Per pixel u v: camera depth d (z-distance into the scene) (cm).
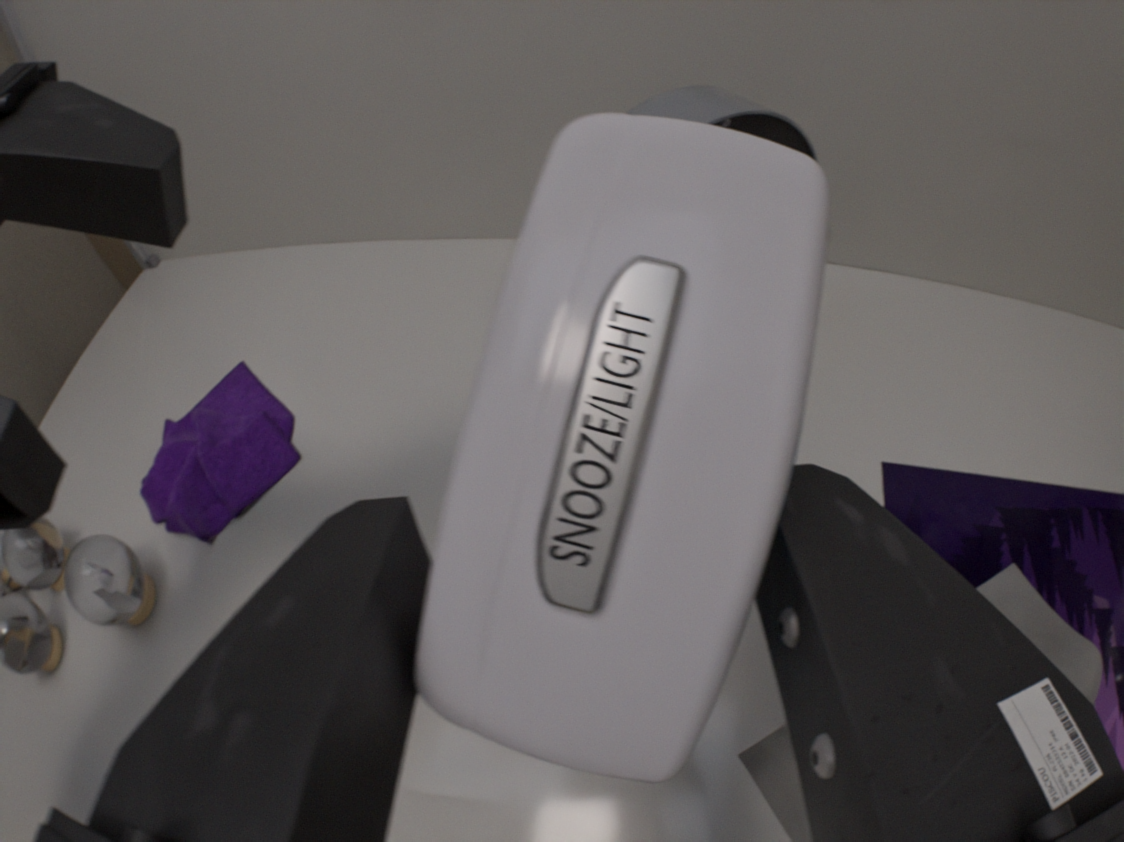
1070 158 31.0
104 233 9.7
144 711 32.5
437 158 50.0
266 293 59.0
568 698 7.6
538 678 7.6
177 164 9.2
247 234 63.3
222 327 56.9
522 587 7.6
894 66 32.0
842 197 43.9
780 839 25.3
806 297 7.4
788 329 7.3
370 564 8.1
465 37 38.4
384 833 6.4
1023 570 31.4
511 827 27.7
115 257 107.7
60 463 7.3
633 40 36.5
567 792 28.7
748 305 7.4
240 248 65.8
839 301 47.6
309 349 52.2
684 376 7.3
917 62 30.9
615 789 28.6
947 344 43.5
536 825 27.7
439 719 32.0
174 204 9.8
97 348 60.9
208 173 54.5
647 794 28.2
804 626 6.7
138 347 58.5
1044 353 41.6
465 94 43.4
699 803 27.4
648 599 7.3
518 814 28.2
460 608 7.8
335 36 38.8
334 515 9.3
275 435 44.9
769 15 32.0
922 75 31.6
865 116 36.6
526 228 8.1
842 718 5.2
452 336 50.3
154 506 40.9
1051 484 34.5
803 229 7.5
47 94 7.9
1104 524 31.5
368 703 6.9
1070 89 26.0
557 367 7.5
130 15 34.0
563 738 7.7
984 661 5.1
